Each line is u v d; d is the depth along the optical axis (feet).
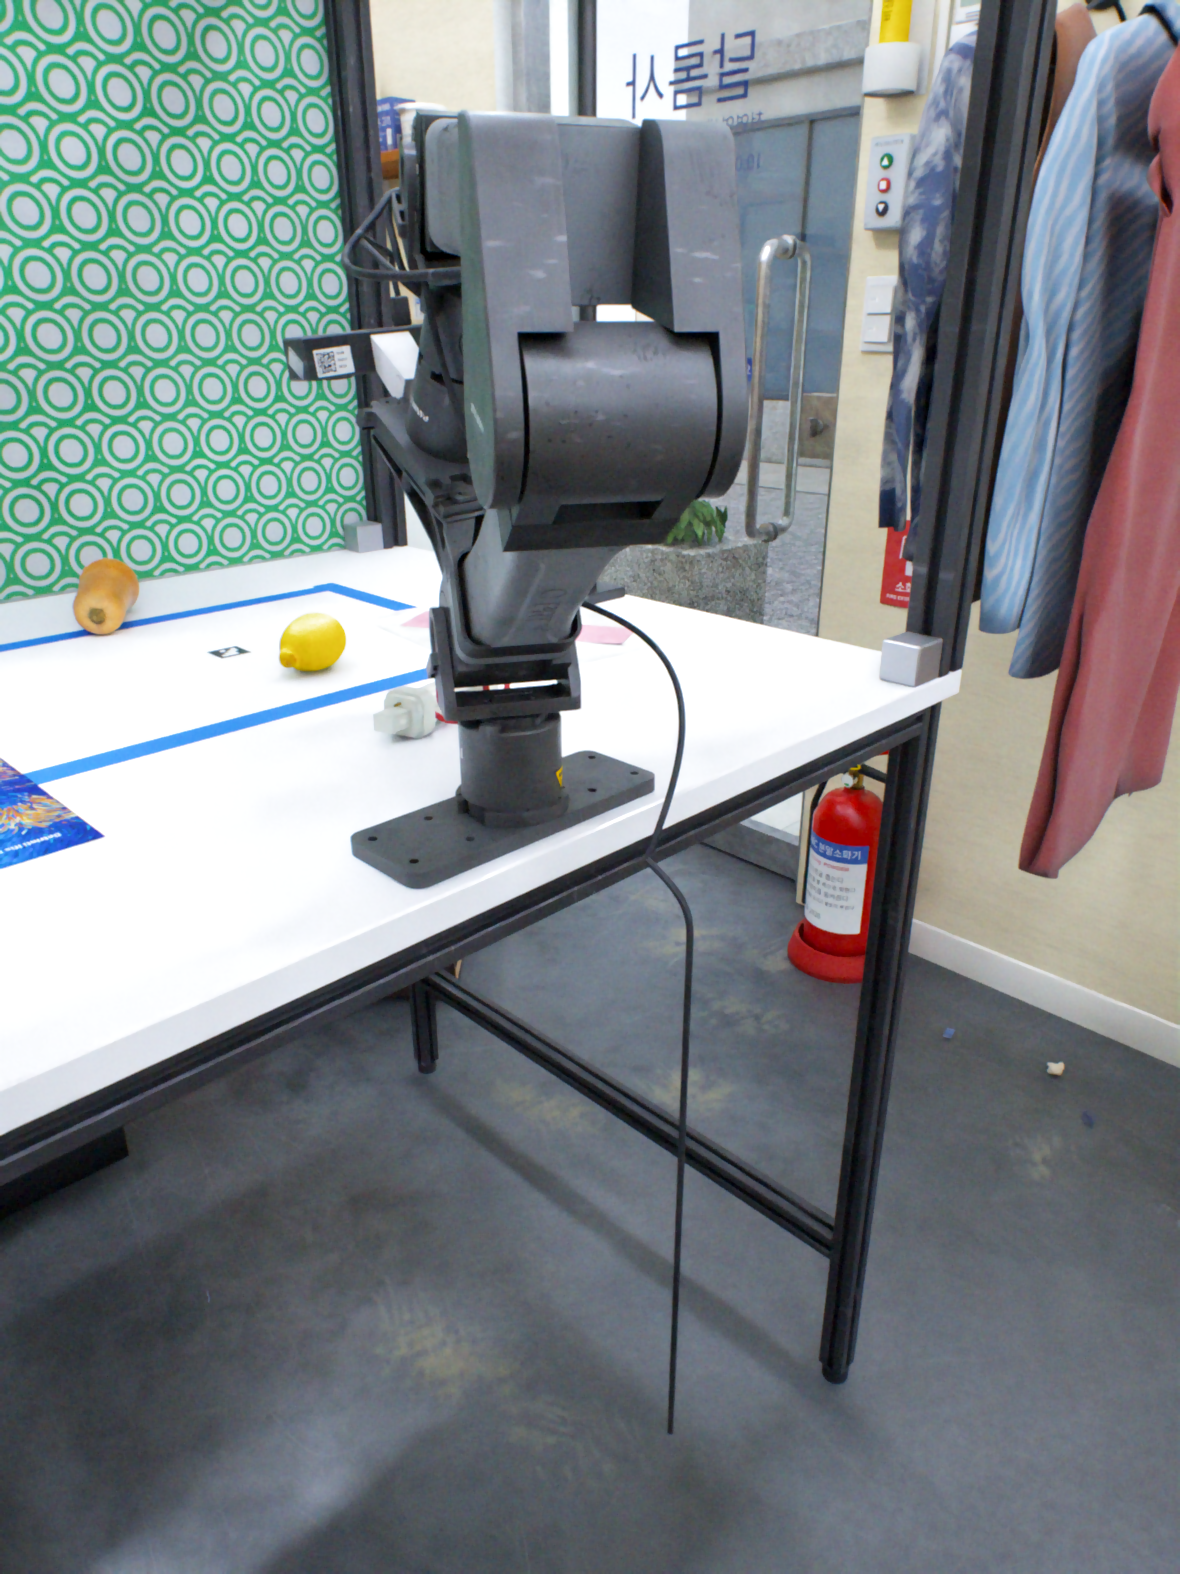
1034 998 6.608
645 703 2.864
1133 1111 5.733
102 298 3.856
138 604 3.892
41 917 1.829
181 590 4.099
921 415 4.494
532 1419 4.123
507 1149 5.469
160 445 4.143
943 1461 3.971
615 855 2.271
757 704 2.855
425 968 1.963
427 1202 5.140
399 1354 4.383
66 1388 4.250
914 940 7.131
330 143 4.286
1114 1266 4.791
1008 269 2.700
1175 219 3.619
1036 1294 4.652
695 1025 6.437
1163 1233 4.965
